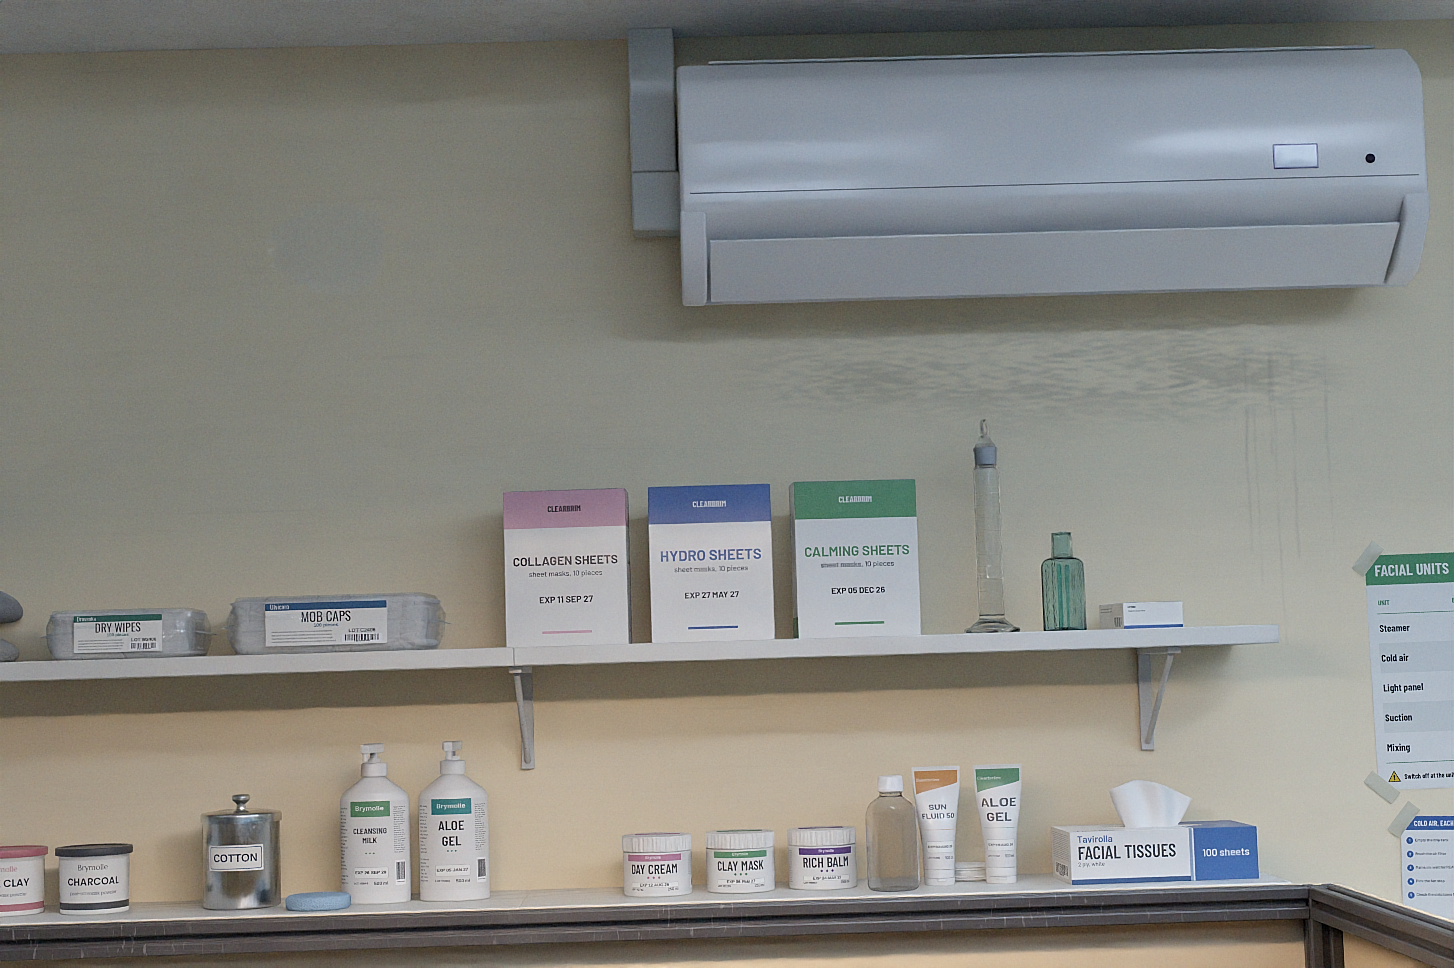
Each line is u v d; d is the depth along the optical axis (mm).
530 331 2945
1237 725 2920
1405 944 1889
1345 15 2966
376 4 2791
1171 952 2200
